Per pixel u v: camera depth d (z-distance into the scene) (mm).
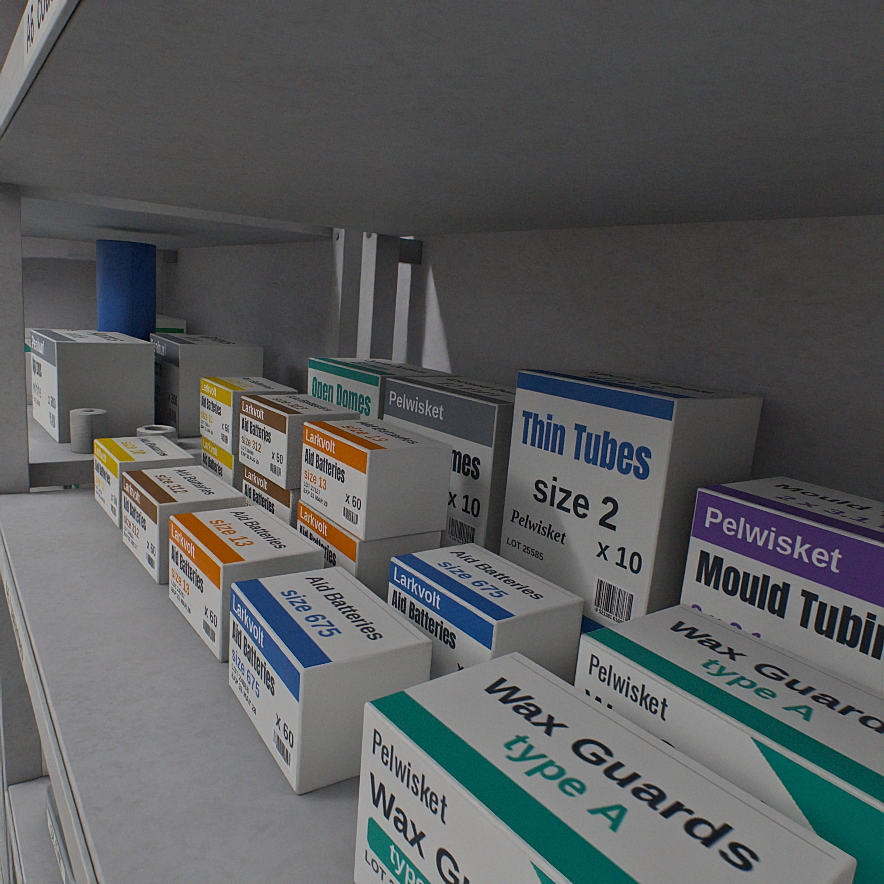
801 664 297
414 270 918
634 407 433
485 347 808
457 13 184
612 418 448
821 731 248
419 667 324
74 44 231
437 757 218
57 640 413
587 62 212
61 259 1713
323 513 495
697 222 533
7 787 731
